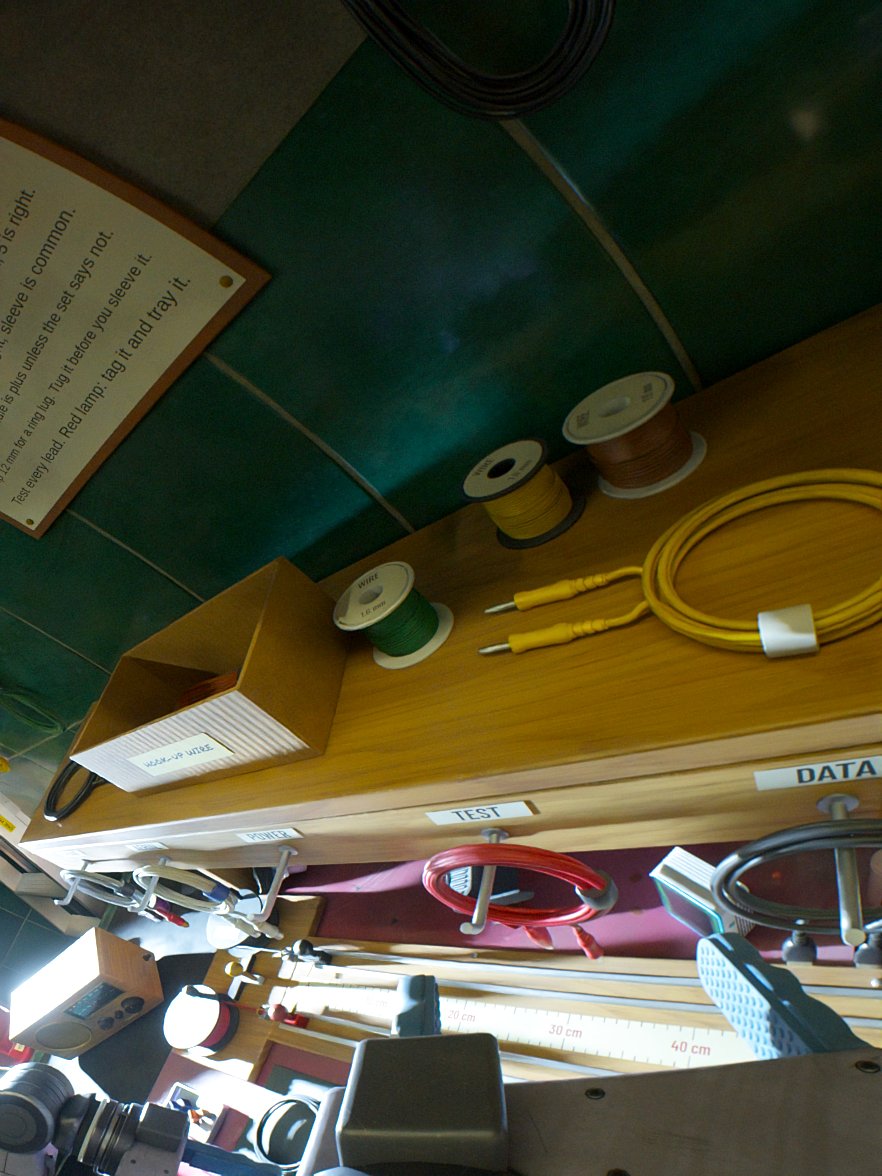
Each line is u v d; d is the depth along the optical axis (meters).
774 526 0.102
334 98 0.108
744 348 0.107
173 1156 0.376
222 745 0.346
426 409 0.235
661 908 0.315
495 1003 0.405
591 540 0.182
